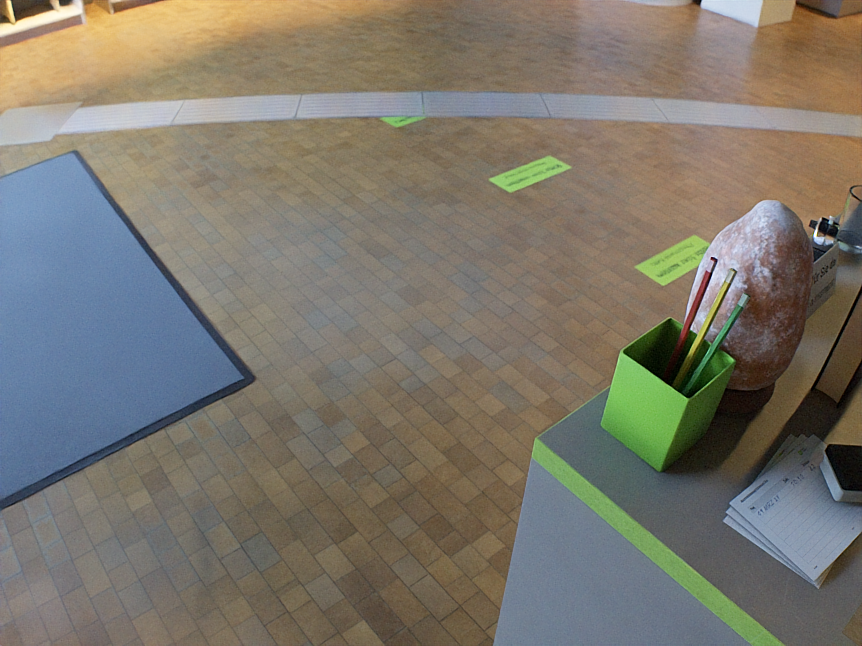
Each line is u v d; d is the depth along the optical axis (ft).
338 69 11.290
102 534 4.542
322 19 13.575
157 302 6.481
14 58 12.304
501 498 4.964
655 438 2.026
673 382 2.125
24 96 10.667
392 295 6.696
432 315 6.490
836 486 1.951
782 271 1.922
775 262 1.920
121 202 7.924
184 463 5.074
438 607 4.293
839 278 2.904
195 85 10.768
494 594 4.375
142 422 5.333
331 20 13.518
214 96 10.392
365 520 4.782
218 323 6.307
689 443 2.106
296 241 7.347
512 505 4.920
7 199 7.962
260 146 9.045
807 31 15.294
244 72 11.193
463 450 5.294
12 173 8.509
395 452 5.257
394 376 5.872
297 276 6.881
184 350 5.988
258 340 6.151
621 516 1.980
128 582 4.277
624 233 7.680
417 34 12.849
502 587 4.416
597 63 11.996
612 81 11.329
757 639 1.703
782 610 1.710
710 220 7.997
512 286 6.864
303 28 13.092
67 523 4.581
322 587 4.366
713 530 1.914
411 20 13.577
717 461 2.111
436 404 5.647
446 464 5.187
